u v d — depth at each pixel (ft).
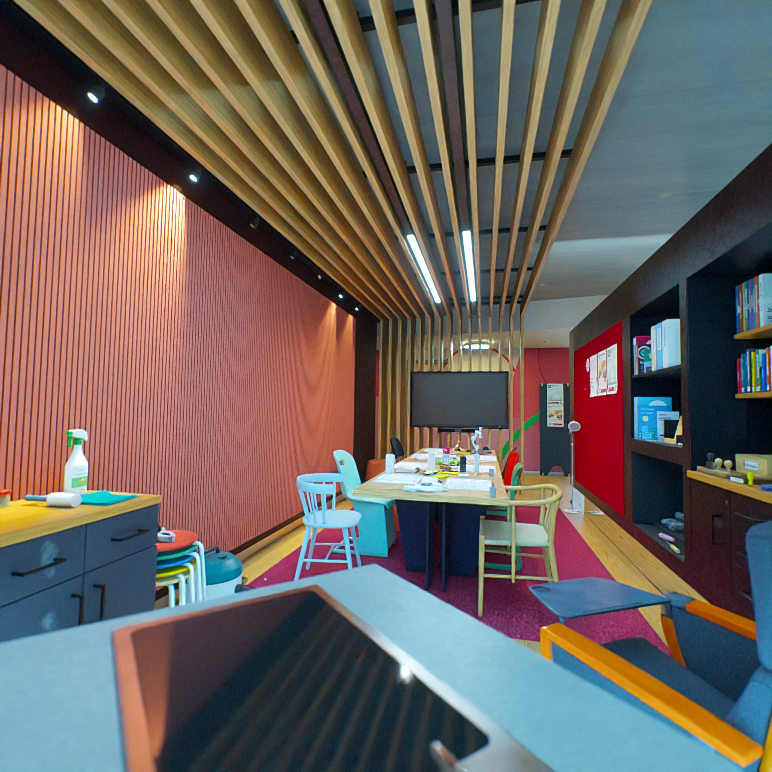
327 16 5.624
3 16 5.493
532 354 29.295
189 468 8.989
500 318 22.381
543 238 13.703
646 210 12.463
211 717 1.539
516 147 9.594
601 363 13.911
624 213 12.672
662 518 10.871
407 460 13.991
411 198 10.682
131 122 7.483
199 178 9.268
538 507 18.614
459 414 22.504
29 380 5.823
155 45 5.947
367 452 22.667
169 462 8.418
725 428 7.831
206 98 7.037
